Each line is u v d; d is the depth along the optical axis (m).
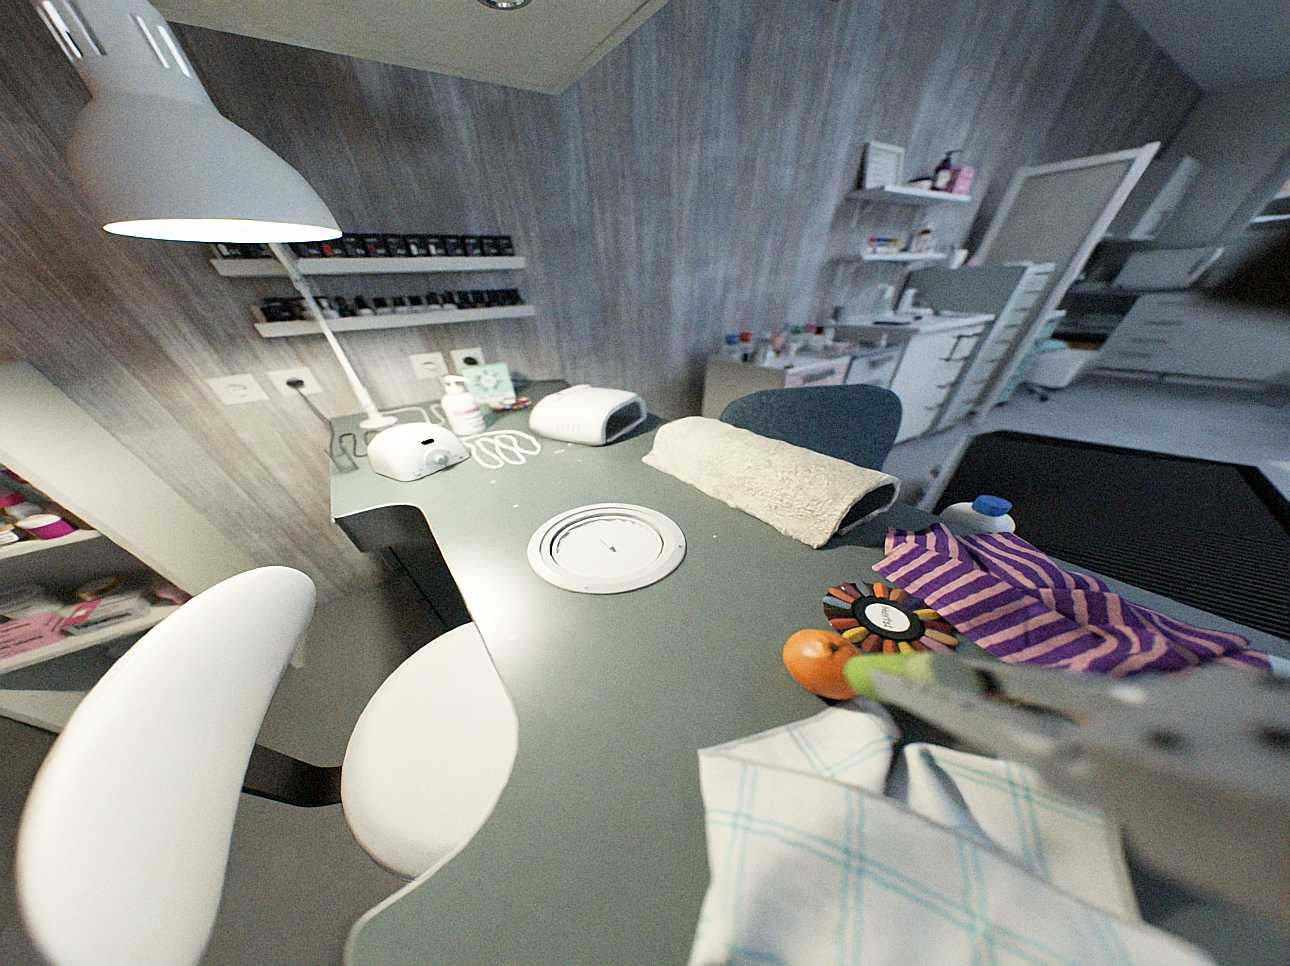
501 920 0.196
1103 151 2.490
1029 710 0.278
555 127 0.942
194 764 0.288
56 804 0.215
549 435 0.803
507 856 0.218
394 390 1.070
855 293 1.928
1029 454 1.463
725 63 1.062
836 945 0.174
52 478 0.642
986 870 0.195
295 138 0.742
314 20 0.462
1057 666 0.285
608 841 0.222
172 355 0.812
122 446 0.841
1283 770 0.078
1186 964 0.171
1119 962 0.172
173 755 0.277
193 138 0.303
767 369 1.312
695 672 0.315
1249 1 1.822
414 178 0.860
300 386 0.961
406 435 0.645
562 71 0.596
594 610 0.380
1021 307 1.933
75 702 0.889
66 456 0.691
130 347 0.776
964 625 0.338
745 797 0.226
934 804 0.217
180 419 0.872
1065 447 1.492
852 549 0.447
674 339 1.487
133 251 0.714
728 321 1.583
